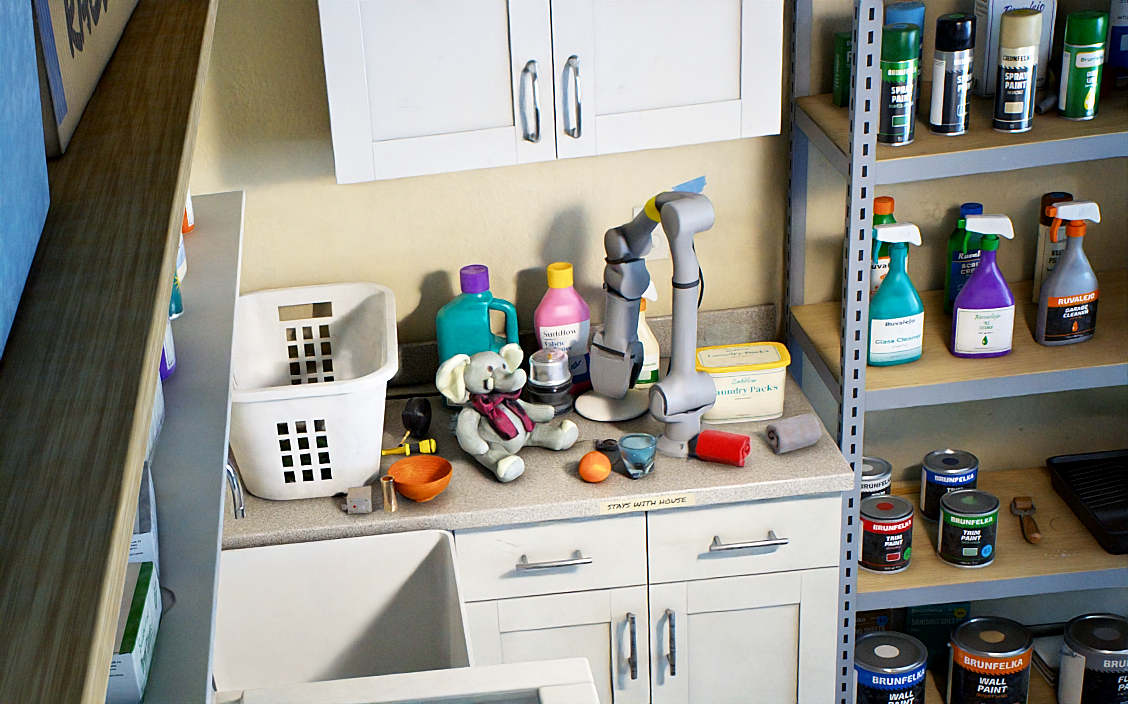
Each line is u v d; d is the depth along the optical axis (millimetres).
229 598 3315
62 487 622
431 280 3698
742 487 3234
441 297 3715
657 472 3311
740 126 3221
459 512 3264
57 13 1004
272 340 3690
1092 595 4052
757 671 3473
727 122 3218
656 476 3298
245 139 3559
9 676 516
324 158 3577
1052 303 3350
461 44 3160
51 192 932
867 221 3164
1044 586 3517
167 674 1662
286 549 3271
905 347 3381
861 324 3255
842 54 3363
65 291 797
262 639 3350
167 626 1739
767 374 3401
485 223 3640
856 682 3761
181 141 989
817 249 3666
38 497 617
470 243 3660
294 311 3730
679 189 3606
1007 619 3820
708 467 3305
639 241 3332
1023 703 3783
